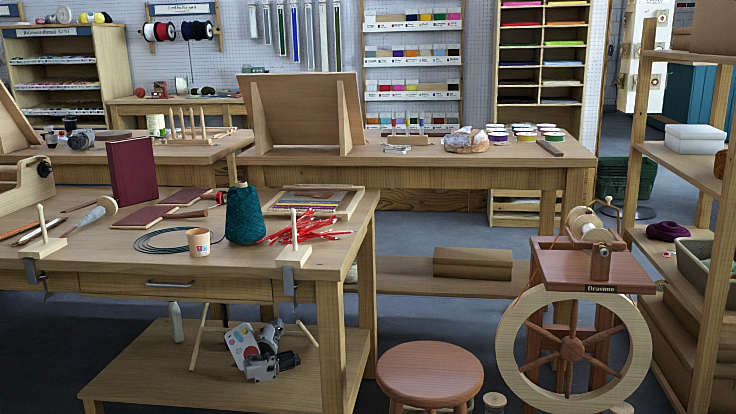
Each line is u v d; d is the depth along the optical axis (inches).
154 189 79.36
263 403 67.89
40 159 79.68
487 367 89.33
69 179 91.66
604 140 273.53
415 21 152.75
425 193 168.28
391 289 91.20
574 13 148.16
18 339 101.72
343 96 79.98
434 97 157.68
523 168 80.40
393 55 156.48
